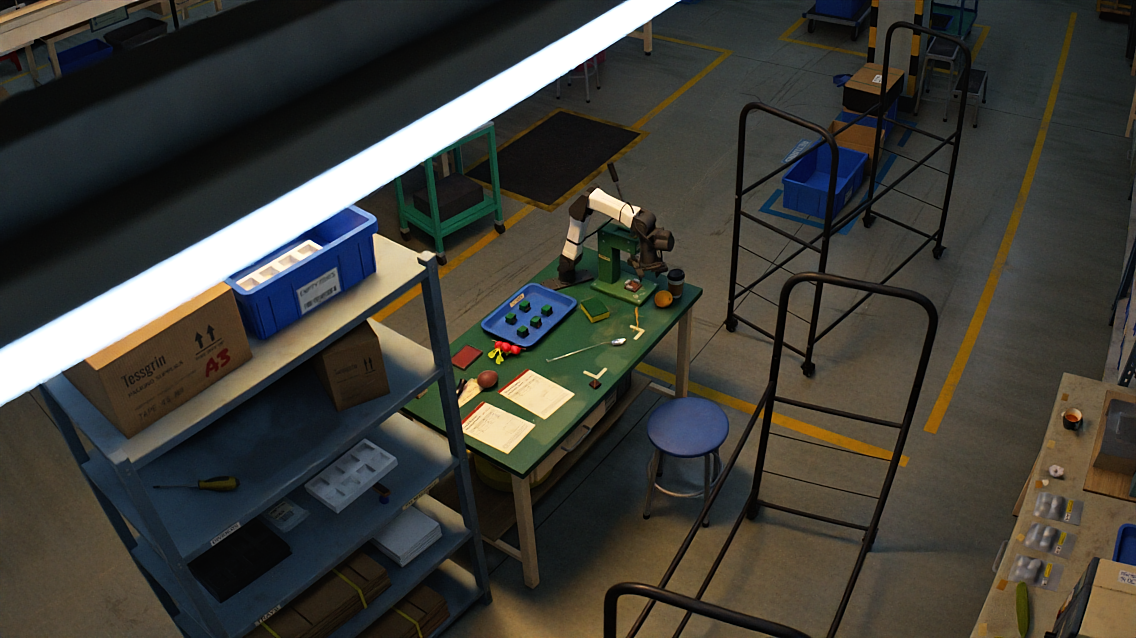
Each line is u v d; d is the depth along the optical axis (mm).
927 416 3268
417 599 2452
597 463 3313
